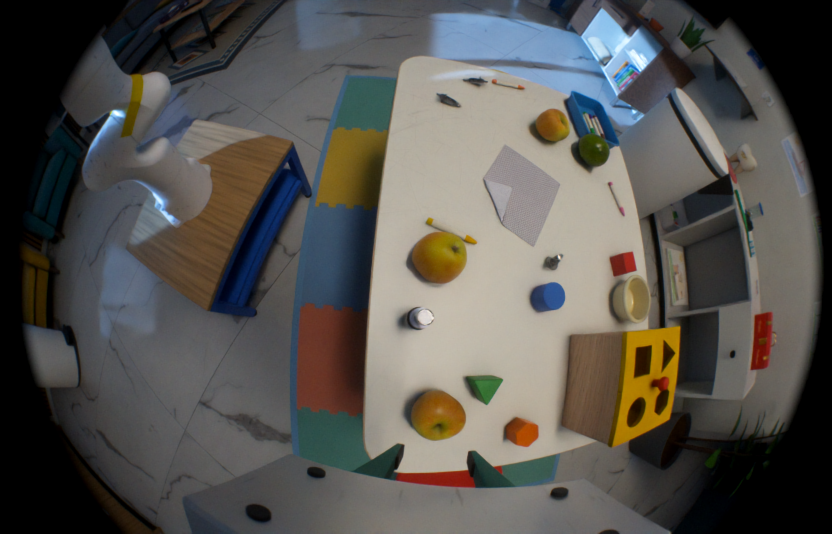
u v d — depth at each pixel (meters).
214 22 0.886
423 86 0.481
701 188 0.617
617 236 0.482
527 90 0.529
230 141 0.598
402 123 0.454
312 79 1.032
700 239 0.953
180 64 0.958
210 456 0.660
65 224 0.602
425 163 0.443
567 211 0.470
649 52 0.915
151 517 0.383
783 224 0.321
